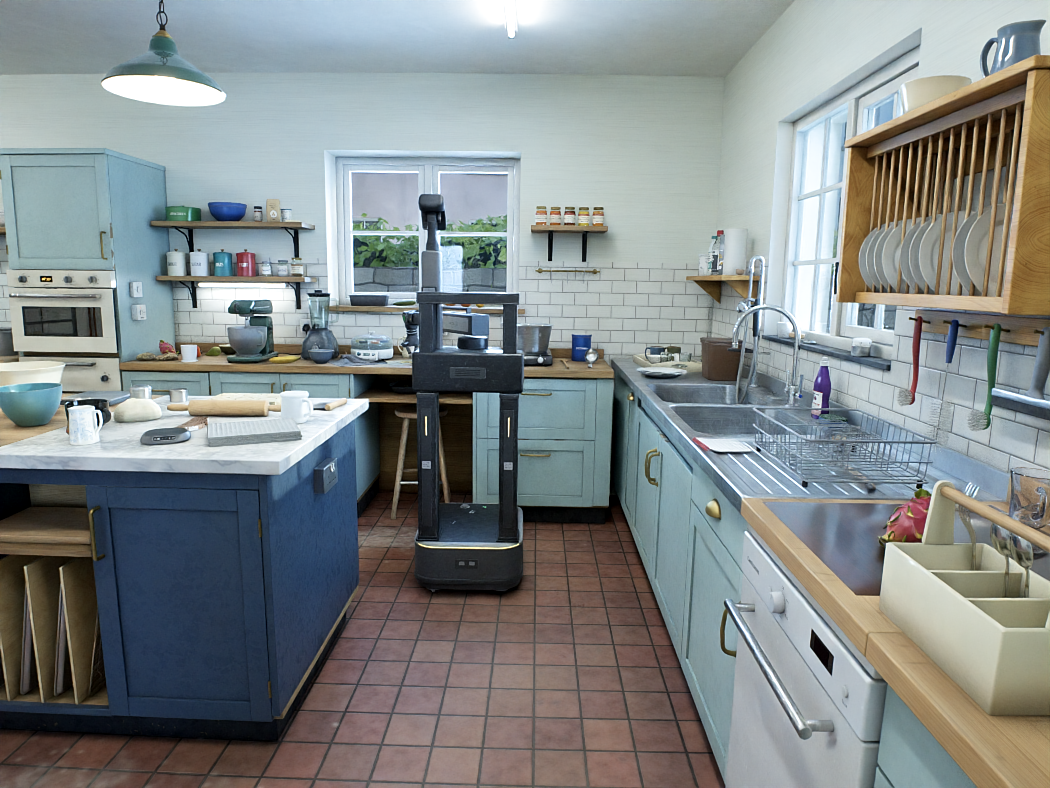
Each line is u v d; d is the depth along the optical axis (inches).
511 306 110.48
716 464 70.73
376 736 80.57
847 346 99.12
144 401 88.14
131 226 149.86
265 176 162.99
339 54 145.82
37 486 85.38
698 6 117.43
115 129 161.73
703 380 132.88
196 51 144.04
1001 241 53.53
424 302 110.17
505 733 81.58
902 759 34.86
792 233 122.92
